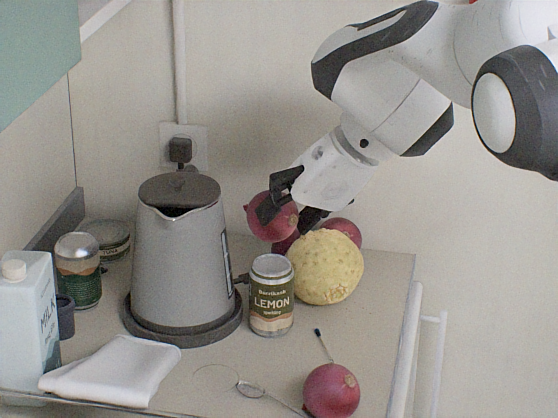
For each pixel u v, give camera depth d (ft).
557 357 5.943
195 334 5.027
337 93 4.109
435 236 5.770
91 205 6.149
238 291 5.329
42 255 4.559
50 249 5.693
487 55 3.198
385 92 4.051
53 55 3.175
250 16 5.437
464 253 5.778
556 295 5.773
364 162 4.596
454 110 5.430
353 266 5.207
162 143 5.837
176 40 5.512
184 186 4.926
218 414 4.573
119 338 4.721
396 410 4.838
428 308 5.979
